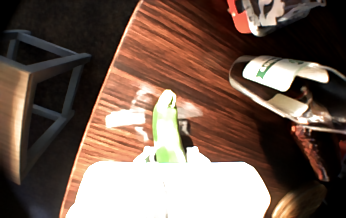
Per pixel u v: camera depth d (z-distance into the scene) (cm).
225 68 23.2
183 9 19.4
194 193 15.9
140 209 13.7
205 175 18.0
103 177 16.9
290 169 35.3
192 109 24.5
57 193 113.8
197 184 16.8
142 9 18.6
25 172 46.5
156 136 21.4
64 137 99.8
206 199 15.3
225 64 23.0
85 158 23.9
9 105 35.0
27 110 38.8
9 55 65.7
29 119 41.4
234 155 29.6
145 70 21.2
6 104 34.7
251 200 13.9
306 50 24.9
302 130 23.4
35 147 56.2
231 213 13.0
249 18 16.6
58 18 76.9
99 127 22.6
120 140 24.0
